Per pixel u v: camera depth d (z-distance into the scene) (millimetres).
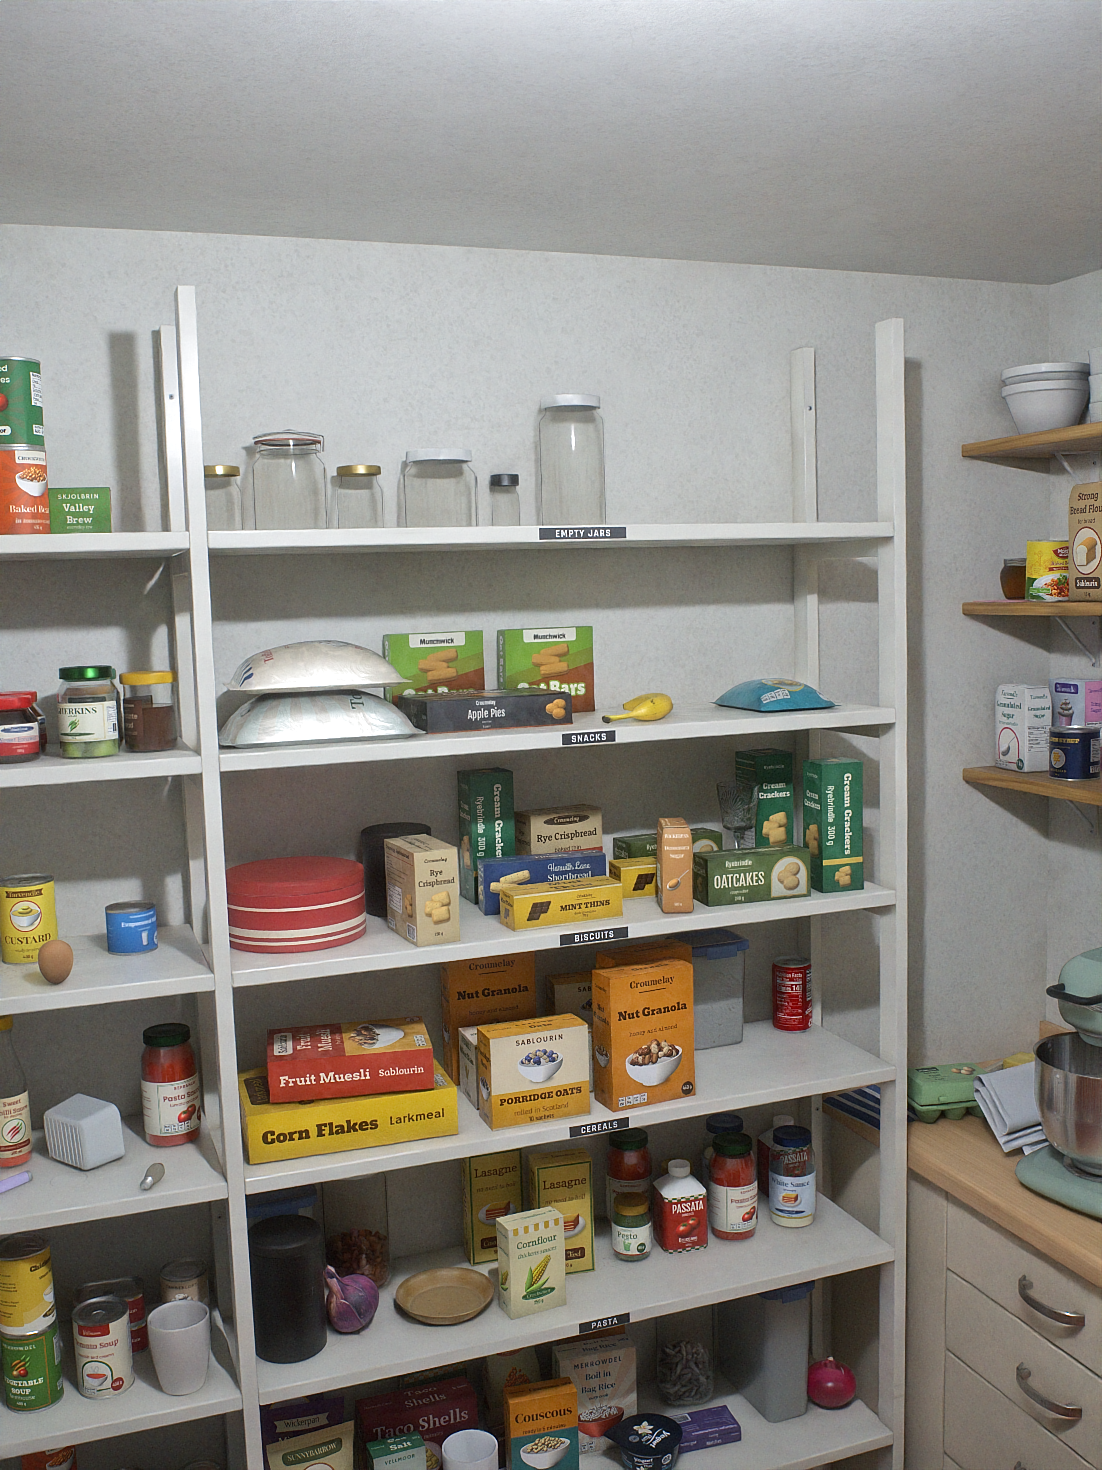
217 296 1960
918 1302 2215
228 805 2028
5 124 1465
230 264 1963
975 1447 2088
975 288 2406
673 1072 2010
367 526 2065
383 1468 1965
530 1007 2129
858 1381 2403
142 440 1941
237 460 1990
